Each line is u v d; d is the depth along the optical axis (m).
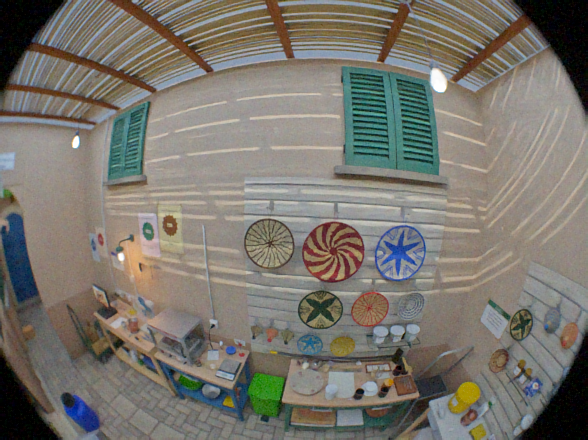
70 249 1.507
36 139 0.678
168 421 1.004
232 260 1.446
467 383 0.638
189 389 1.364
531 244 0.531
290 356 1.495
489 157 0.942
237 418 1.306
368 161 1.141
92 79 0.690
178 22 0.618
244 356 1.484
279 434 1.144
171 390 1.361
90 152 1.631
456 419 0.459
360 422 1.088
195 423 1.105
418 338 1.305
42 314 1.265
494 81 0.595
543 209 0.423
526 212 0.589
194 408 1.309
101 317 1.390
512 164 0.688
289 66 1.150
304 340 1.401
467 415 0.406
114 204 1.619
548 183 0.357
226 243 1.432
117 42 0.535
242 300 1.491
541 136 0.332
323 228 1.228
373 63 1.043
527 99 0.337
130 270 1.709
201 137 1.338
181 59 1.047
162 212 1.494
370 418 1.117
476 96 0.891
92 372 1.083
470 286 1.160
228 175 1.348
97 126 1.552
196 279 1.538
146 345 1.279
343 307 1.343
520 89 0.361
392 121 1.068
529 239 0.554
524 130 0.481
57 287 1.176
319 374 1.253
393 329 1.232
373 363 1.354
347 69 1.050
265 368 1.596
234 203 1.372
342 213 1.245
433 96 1.002
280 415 1.405
